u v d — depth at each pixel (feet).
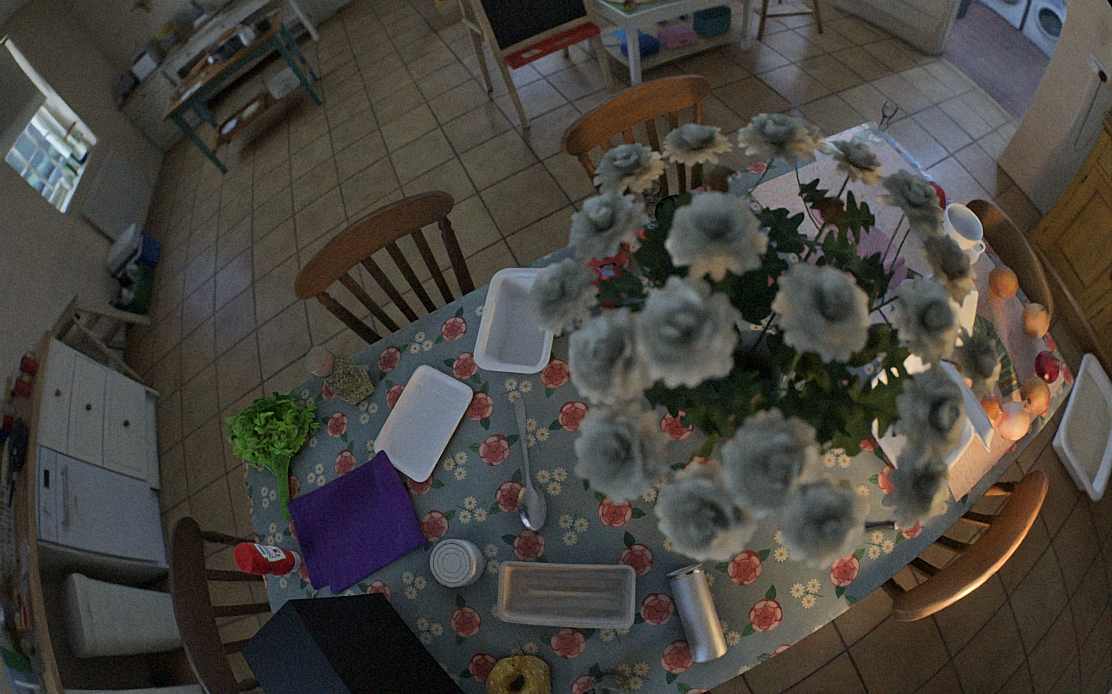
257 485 2.975
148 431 6.483
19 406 3.977
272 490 2.934
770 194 3.064
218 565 5.409
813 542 1.049
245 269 7.713
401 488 2.701
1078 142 3.274
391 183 7.615
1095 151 2.440
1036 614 2.884
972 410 1.617
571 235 1.559
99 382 5.480
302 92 10.351
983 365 1.038
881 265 1.441
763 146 1.366
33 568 2.711
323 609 1.884
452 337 3.111
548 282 1.468
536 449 2.697
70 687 2.849
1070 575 2.840
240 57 7.418
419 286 3.888
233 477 5.942
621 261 2.718
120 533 4.707
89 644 3.091
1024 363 2.135
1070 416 3.310
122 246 7.955
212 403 6.603
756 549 2.221
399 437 2.896
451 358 3.049
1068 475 3.391
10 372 4.338
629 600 2.165
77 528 3.889
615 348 1.249
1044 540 3.237
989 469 1.991
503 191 6.935
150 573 5.275
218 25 9.509
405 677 1.918
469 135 7.702
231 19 9.618
